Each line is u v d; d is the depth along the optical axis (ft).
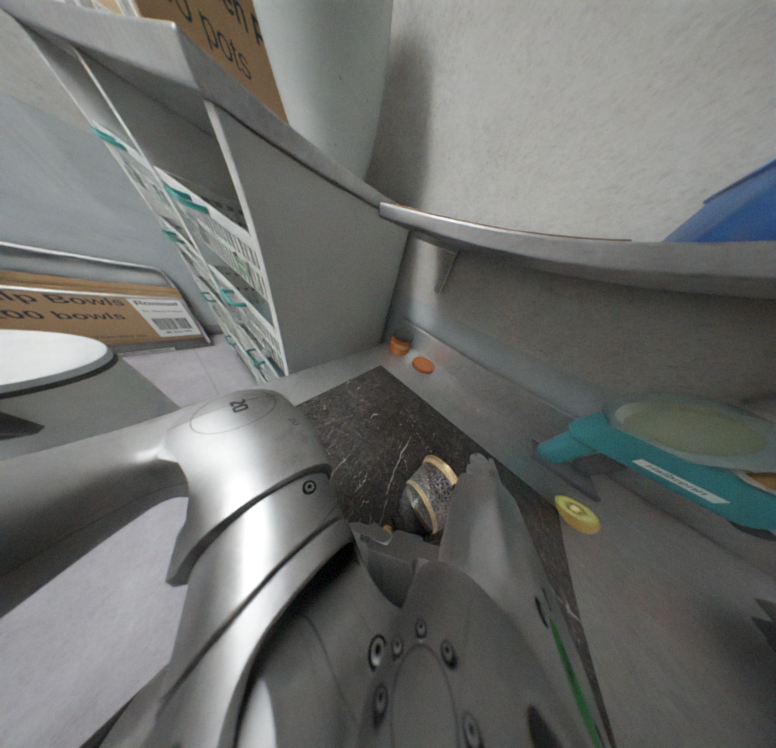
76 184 3.502
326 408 1.186
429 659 0.183
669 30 0.932
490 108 1.223
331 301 1.552
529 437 1.502
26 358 2.001
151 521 2.584
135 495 0.330
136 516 0.354
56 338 2.220
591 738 0.240
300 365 1.733
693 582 1.060
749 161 0.899
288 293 1.251
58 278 3.748
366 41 1.123
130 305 4.202
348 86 1.156
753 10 0.871
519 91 1.147
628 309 1.110
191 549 0.252
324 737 0.181
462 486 0.410
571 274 1.038
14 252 3.566
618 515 1.194
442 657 0.184
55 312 3.852
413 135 1.516
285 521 0.265
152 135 1.819
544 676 0.203
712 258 0.539
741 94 0.889
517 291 1.367
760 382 1.022
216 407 0.387
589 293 1.165
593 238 0.640
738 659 0.916
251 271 1.360
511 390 1.592
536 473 1.242
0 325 3.708
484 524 0.313
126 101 1.730
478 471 0.496
